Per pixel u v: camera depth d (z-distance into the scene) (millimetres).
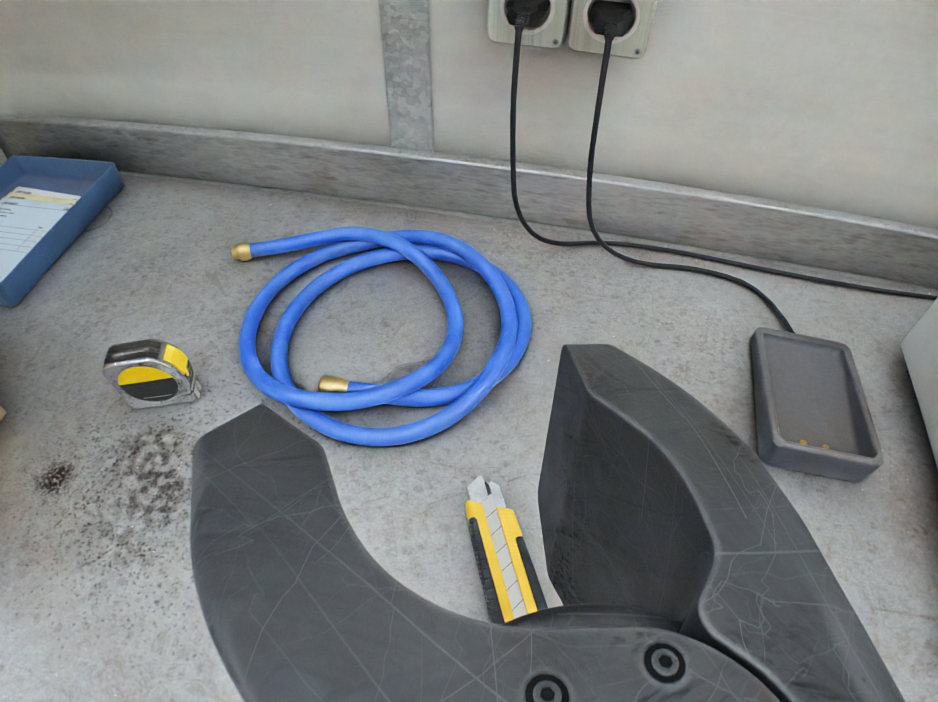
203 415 513
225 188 730
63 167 731
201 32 613
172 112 703
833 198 605
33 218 683
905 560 429
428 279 624
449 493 469
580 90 582
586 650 73
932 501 460
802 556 85
